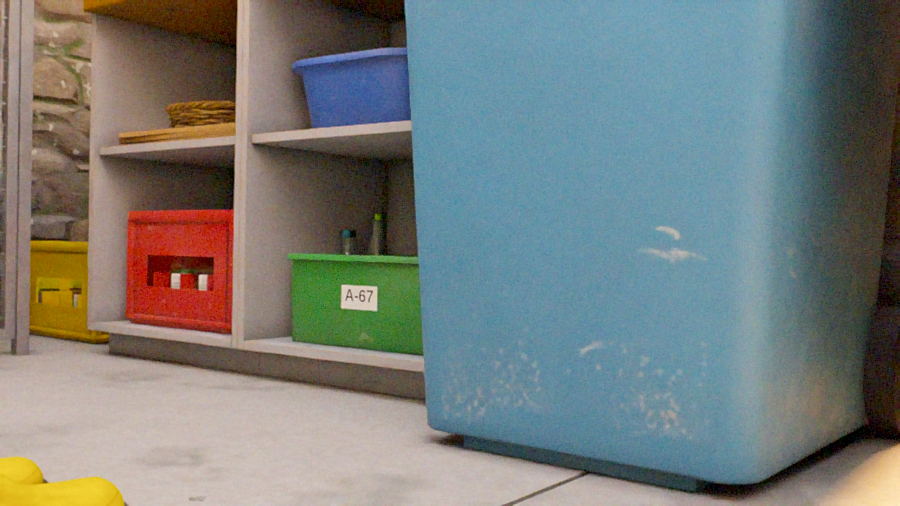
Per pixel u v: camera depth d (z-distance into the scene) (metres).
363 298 1.707
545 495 1.006
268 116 1.859
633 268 1.043
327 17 1.991
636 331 1.045
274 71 1.869
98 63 2.144
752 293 0.968
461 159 1.192
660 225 1.019
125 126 2.206
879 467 1.172
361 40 2.082
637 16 1.024
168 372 1.887
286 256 1.909
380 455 1.181
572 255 1.093
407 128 1.580
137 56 2.229
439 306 1.229
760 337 0.974
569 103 1.086
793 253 1.024
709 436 0.995
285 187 1.902
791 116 0.983
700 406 1.000
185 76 2.345
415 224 2.120
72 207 2.747
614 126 1.049
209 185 2.416
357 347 1.719
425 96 1.226
